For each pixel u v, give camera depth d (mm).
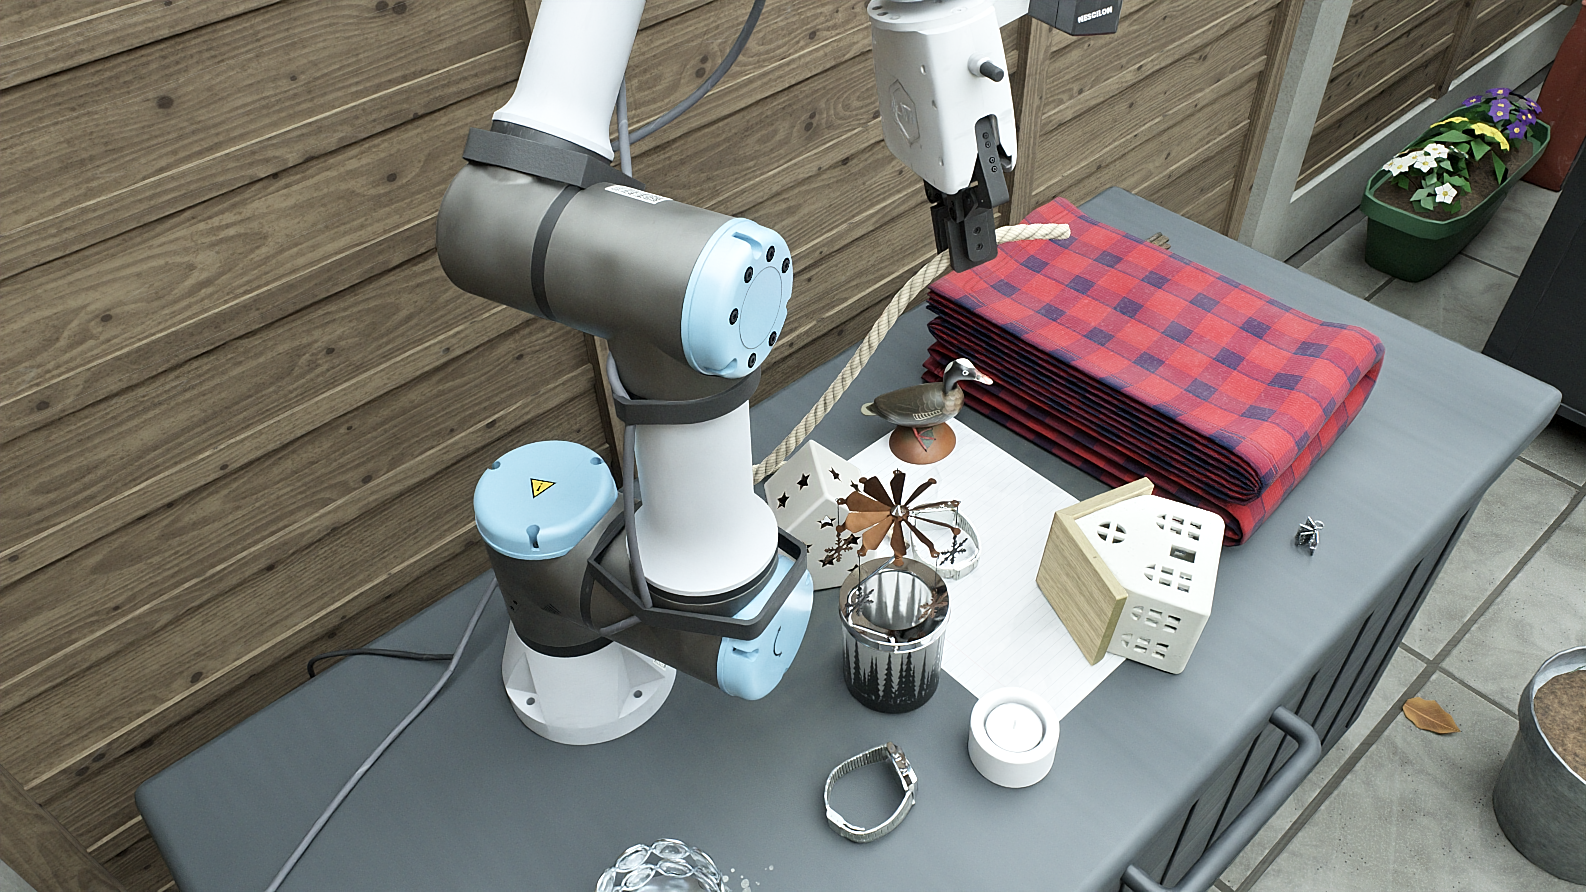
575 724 806
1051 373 963
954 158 655
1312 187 2051
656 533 642
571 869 757
